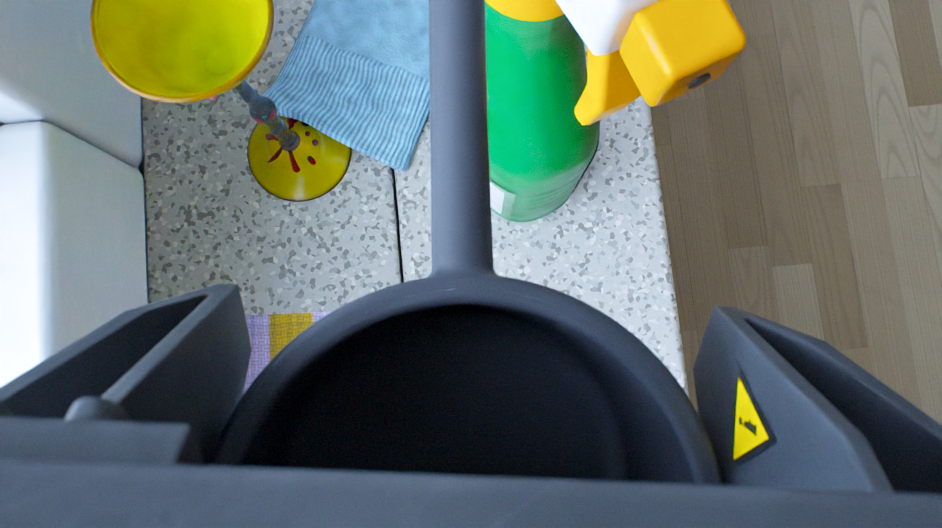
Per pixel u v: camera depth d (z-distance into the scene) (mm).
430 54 133
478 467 133
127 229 278
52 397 87
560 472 134
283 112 330
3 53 211
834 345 1176
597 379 132
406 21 348
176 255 339
